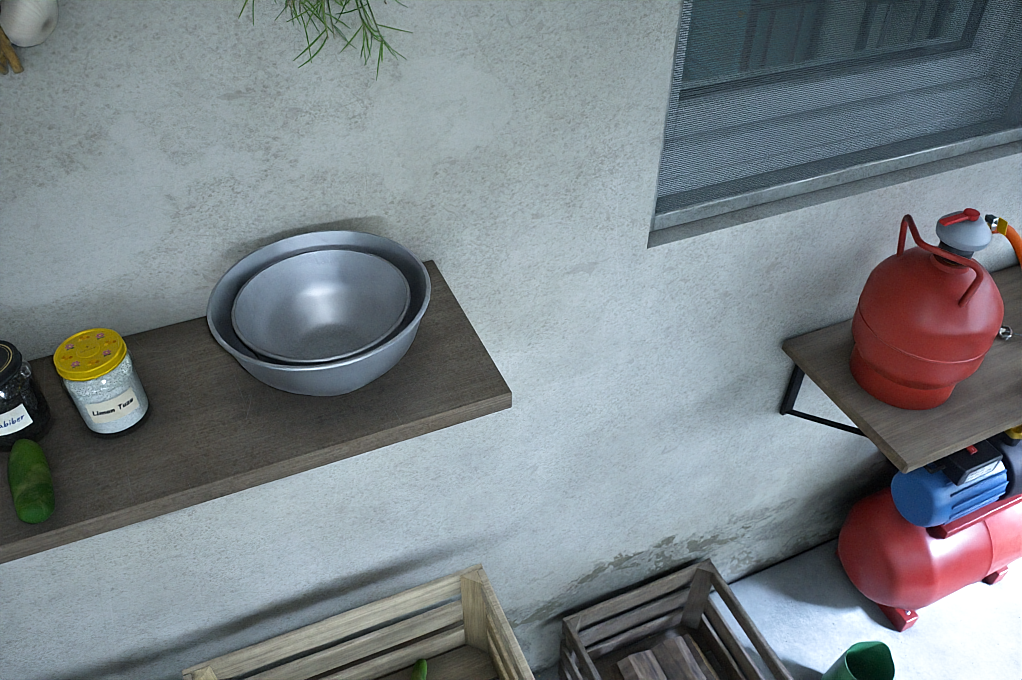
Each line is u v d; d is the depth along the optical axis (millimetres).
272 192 807
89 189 728
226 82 719
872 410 1226
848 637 1814
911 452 1163
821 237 1220
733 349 1312
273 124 762
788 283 1259
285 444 729
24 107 661
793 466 1675
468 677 1337
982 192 1323
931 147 1248
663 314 1181
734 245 1148
